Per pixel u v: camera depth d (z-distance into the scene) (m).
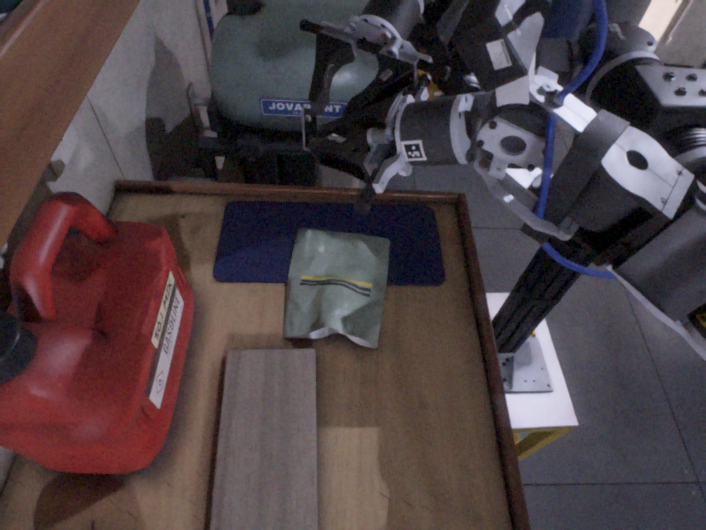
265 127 0.927
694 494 1.415
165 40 0.999
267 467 0.534
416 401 0.607
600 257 0.349
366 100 0.461
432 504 0.536
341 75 0.838
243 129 0.948
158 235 0.543
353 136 0.459
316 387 0.611
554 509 1.377
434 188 2.144
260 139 0.915
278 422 0.565
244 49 0.831
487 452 0.573
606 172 0.302
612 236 0.355
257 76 0.841
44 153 0.250
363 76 0.846
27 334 0.362
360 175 0.422
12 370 0.350
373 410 0.597
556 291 0.848
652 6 2.220
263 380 0.595
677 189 0.308
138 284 0.495
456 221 0.794
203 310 0.669
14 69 0.222
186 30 1.139
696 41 2.361
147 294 0.493
